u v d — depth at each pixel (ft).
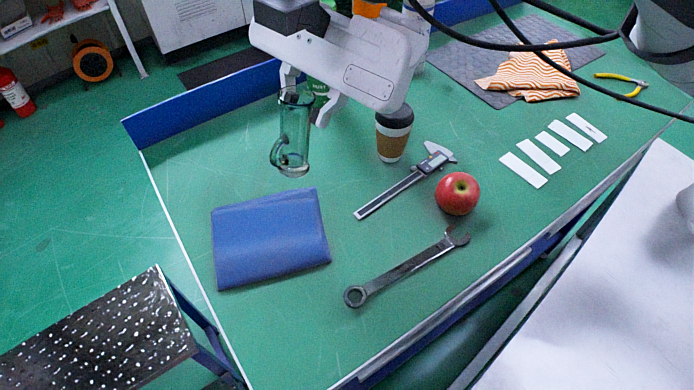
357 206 2.001
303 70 1.247
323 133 2.350
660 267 2.391
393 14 1.091
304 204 1.990
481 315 4.360
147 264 4.812
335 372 1.499
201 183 2.112
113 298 2.794
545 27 3.185
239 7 7.543
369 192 2.058
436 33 3.090
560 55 2.694
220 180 2.124
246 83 2.407
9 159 6.091
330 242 1.868
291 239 1.835
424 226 1.919
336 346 1.562
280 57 1.284
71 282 4.645
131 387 2.402
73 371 2.447
